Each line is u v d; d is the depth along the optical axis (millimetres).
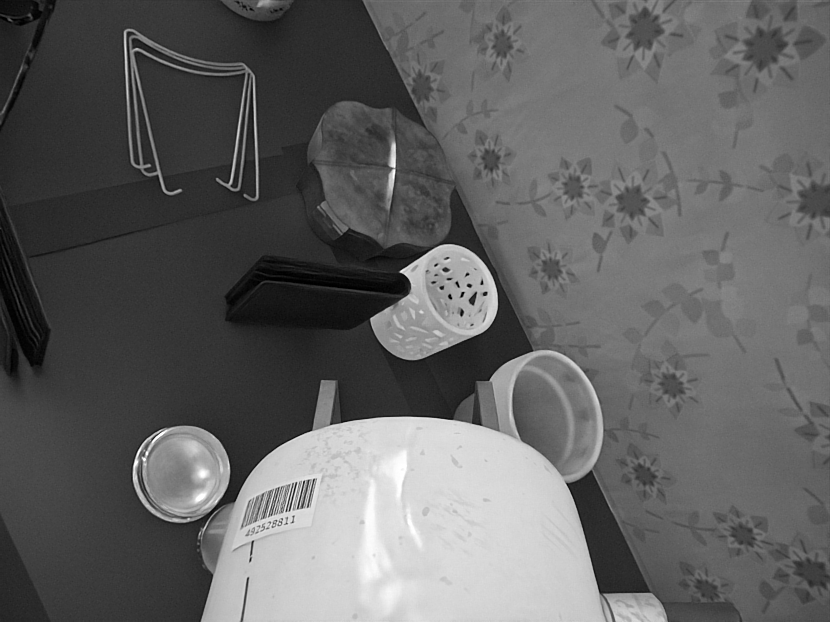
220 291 454
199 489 395
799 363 437
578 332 572
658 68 443
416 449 116
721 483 513
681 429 525
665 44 434
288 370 465
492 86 555
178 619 374
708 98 425
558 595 99
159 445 384
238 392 439
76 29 453
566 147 520
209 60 510
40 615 336
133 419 395
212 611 102
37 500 352
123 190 436
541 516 112
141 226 435
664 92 446
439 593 92
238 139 497
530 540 106
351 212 495
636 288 514
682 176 456
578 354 581
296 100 548
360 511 105
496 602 93
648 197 481
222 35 525
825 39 365
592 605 104
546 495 117
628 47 454
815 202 397
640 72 454
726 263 453
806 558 478
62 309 391
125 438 388
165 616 370
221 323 447
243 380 443
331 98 572
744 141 417
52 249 398
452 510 105
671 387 519
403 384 519
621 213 502
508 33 525
